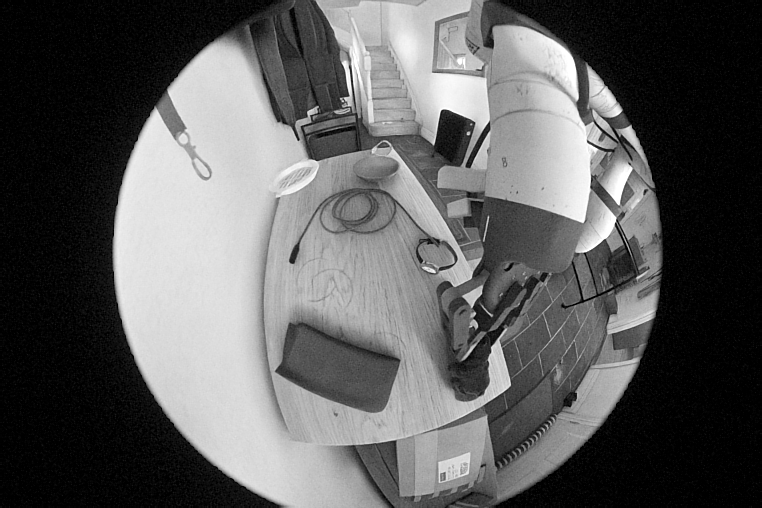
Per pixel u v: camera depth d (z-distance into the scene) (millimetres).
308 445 106
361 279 217
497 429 365
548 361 541
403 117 2003
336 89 401
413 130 2100
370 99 1610
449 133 1258
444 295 85
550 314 722
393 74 1667
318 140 599
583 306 673
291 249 243
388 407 130
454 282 213
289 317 186
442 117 1197
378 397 124
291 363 139
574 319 642
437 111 1487
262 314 202
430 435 146
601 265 864
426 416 120
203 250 104
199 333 68
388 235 254
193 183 79
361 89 1813
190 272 78
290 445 78
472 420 153
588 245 122
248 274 195
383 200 296
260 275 229
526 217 53
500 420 401
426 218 273
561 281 843
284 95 218
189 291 72
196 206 91
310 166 287
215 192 126
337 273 222
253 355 141
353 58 1473
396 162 329
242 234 194
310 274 220
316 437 94
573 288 789
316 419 112
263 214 269
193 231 88
